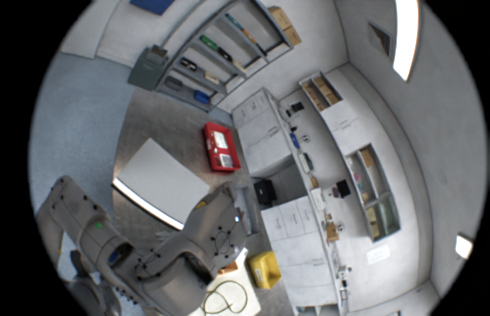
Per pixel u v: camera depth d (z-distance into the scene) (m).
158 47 1.092
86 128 0.593
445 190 0.615
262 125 2.352
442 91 0.350
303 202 1.794
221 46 1.516
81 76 0.445
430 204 1.014
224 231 0.140
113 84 0.904
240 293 0.405
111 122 0.864
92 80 0.616
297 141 2.368
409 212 1.280
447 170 0.566
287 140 2.045
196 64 1.581
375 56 1.201
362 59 1.599
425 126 0.878
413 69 0.636
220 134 0.790
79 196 0.060
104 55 0.688
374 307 0.974
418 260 0.855
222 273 0.331
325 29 1.446
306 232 1.692
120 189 0.271
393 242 1.331
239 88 2.363
